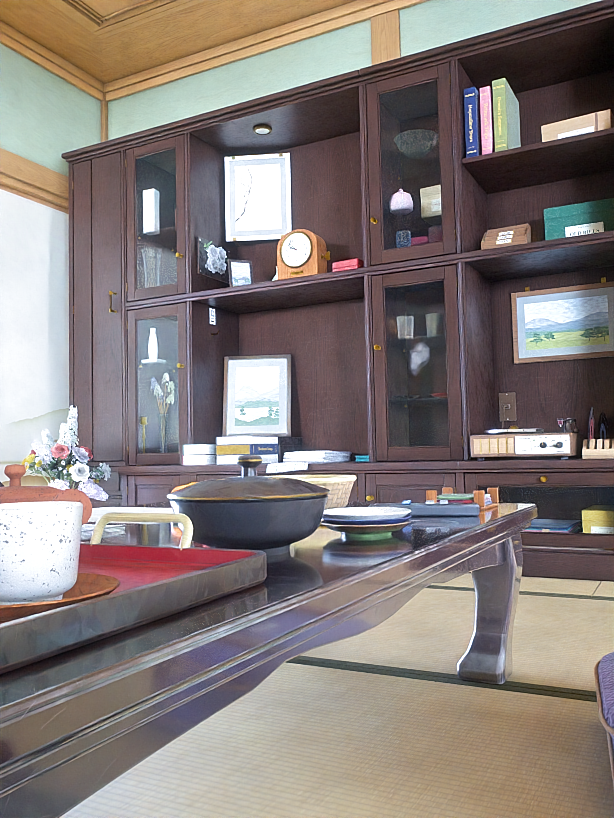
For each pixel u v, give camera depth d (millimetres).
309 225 3743
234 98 4021
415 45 3542
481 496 1412
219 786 1023
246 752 1137
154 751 506
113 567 735
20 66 3906
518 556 1480
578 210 3006
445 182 2983
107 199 3829
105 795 1003
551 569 2592
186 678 466
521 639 1773
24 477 3848
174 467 3383
